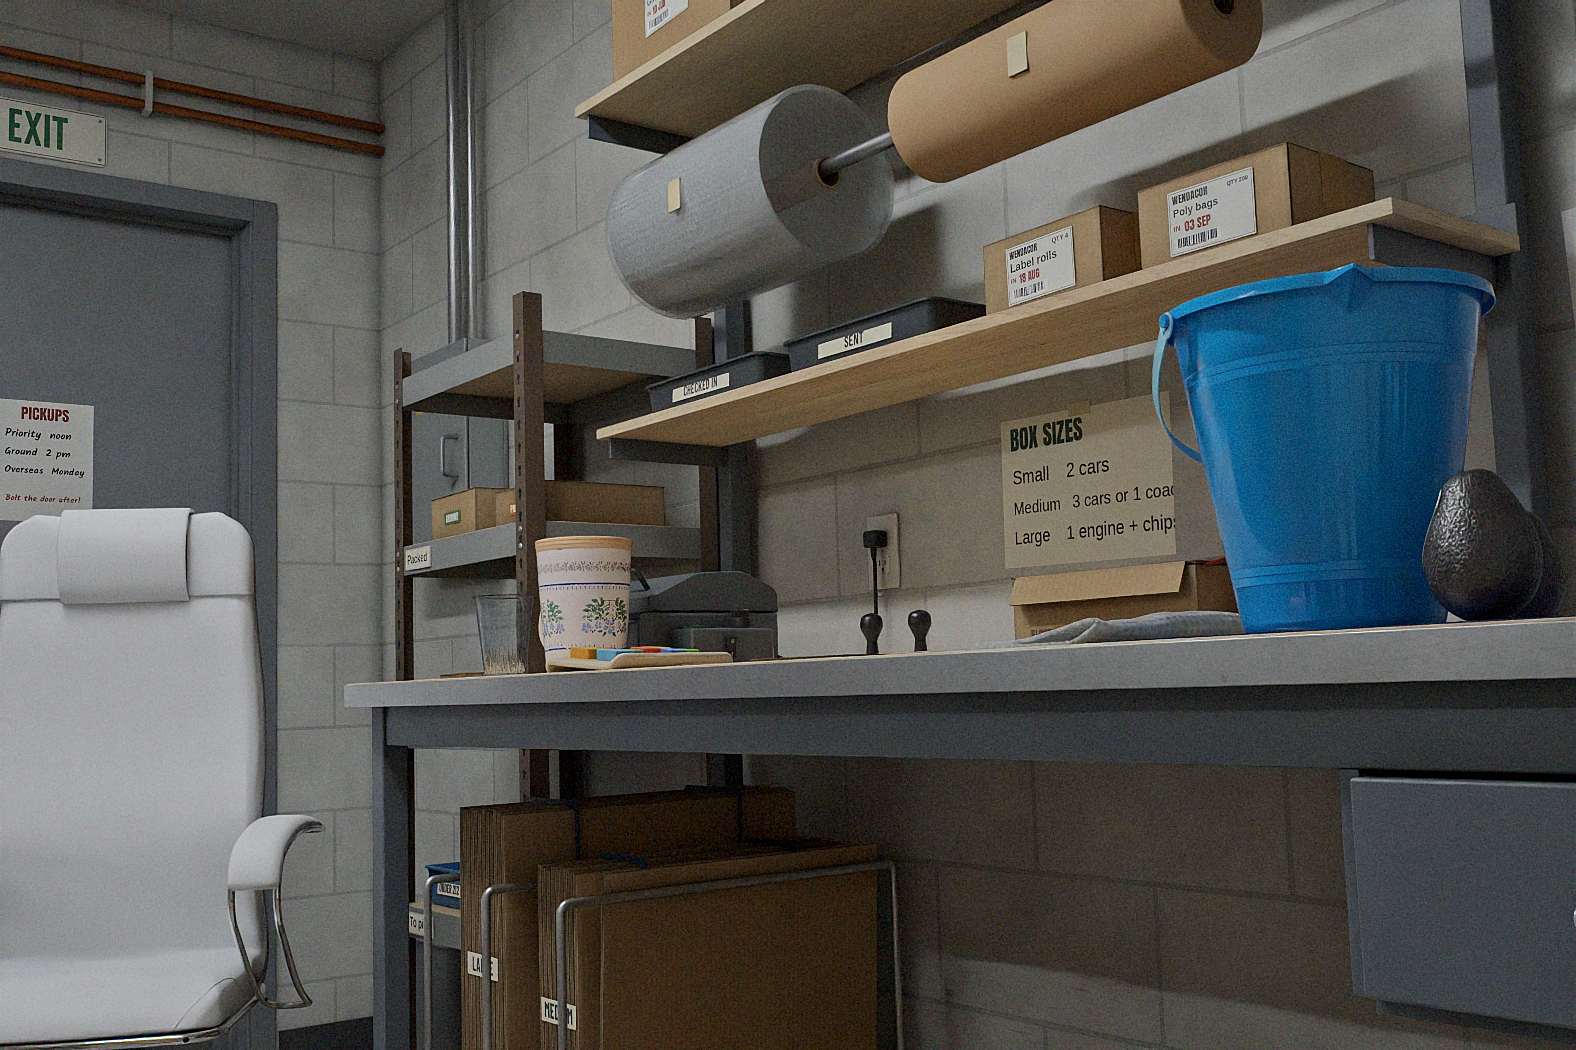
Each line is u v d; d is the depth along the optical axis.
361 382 3.965
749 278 2.292
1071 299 1.728
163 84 3.694
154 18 3.735
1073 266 1.771
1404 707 0.980
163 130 3.722
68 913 2.383
